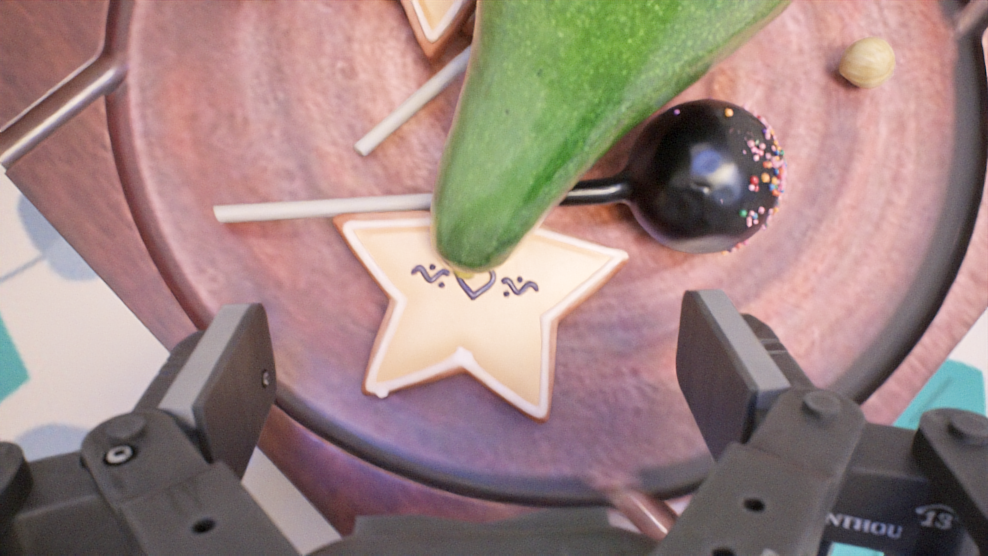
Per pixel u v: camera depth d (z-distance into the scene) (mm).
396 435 173
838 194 199
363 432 172
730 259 194
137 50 185
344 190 188
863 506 103
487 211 146
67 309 192
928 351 183
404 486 165
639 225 196
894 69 207
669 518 173
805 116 205
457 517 165
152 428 103
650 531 173
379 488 165
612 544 84
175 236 177
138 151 180
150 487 92
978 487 90
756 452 90
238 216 173
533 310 169
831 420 103
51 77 176
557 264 169
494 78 140
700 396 137
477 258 153
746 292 192
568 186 151
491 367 168
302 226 184
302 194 186
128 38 185
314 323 178
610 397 181
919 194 199
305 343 176
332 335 177
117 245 170
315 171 188
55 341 190
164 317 168
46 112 178
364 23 200
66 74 177
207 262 177
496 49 139
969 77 205
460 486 170
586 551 83
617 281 191
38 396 187
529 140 140
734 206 163
